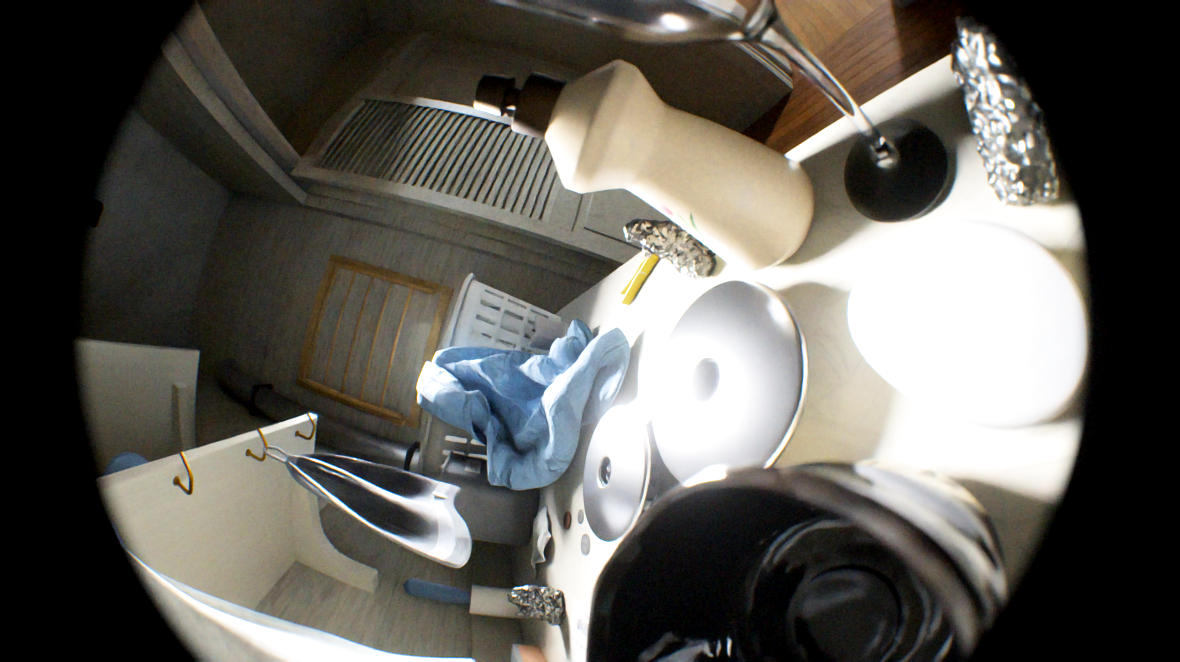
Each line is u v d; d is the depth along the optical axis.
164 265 0.359
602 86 0.086
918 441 0.051
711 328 0.150
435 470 0.599
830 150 0.107
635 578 0.074
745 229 0.120
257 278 0.750
